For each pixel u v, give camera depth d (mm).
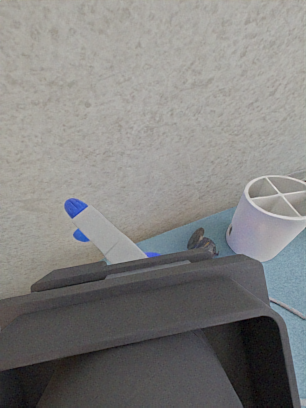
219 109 234
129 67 171
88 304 50
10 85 156
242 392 54
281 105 259
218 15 161
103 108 192
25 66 150
